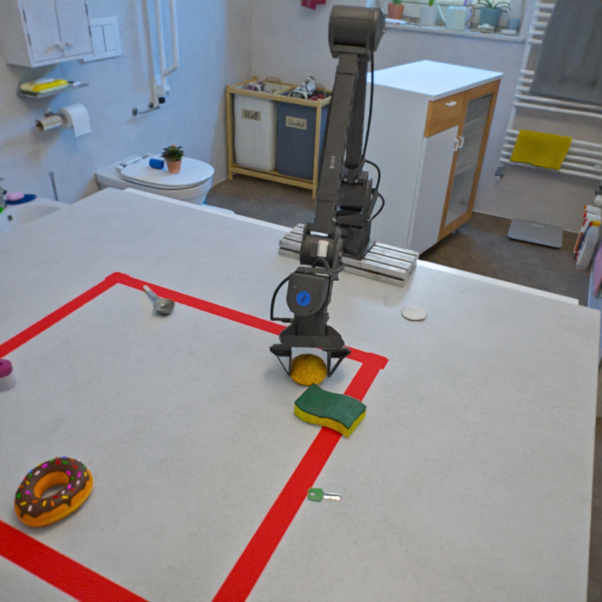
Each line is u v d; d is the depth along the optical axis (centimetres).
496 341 117.8
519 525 80.1
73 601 68.0
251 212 342.7
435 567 74.0
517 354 114.3
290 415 96.4
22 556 72.5
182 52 312.3
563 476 88.1
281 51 366.5
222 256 143.1
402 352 113.0
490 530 79.2
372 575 72.7
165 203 169.5
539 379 107.9
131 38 275.2
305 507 80.9
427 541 77.2
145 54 286.8
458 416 98.2
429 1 323.7
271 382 103.4
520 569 74.4
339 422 92.4
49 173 240.1
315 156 350.7
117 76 273.5
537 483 86.6
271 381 103.6
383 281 135.9
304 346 98.4
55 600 68.0
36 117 238.3
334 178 99.4
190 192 265.0
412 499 83.0
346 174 126.1
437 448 91.7
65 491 76.8
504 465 89.4
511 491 85.1
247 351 110.8
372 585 71.5
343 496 82.8
